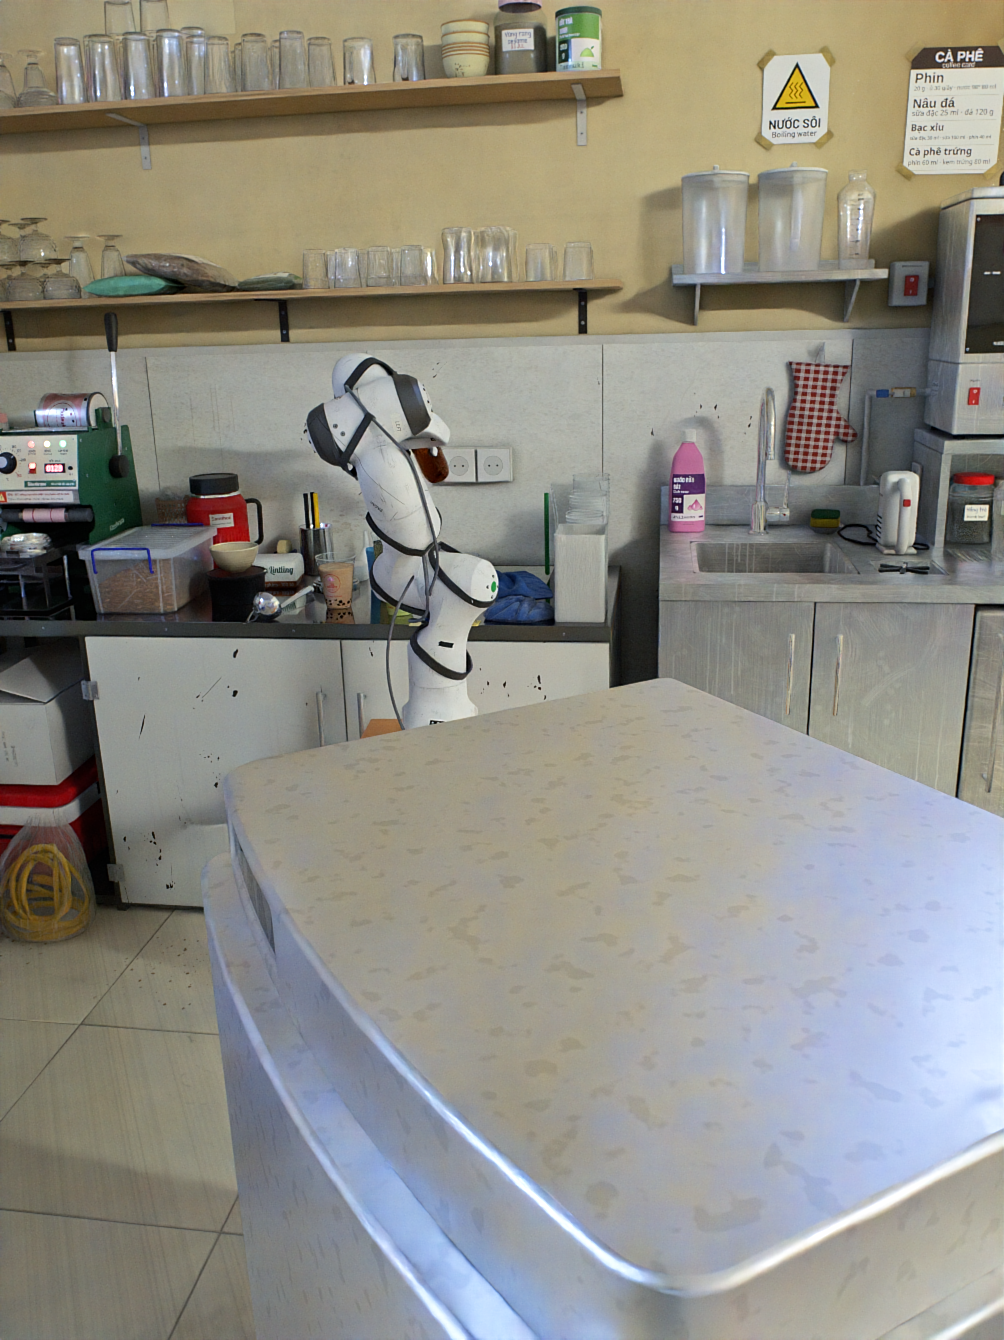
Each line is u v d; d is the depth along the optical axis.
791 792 0.980
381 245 2.830
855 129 2.598
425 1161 0.629
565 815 0.948
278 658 2.504
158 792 2.650
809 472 2.805
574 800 0.977
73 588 2.887
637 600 2.992
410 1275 0.606
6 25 2.802
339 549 3.070
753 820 0.928
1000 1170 0.566
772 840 0.892
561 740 1.118
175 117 2.743
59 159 2.881
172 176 2.853
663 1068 0.624
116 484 2.856
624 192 2.712
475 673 2.447
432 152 2.748
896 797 0.964
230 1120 1.074
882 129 2.590
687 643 2.306
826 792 0.978
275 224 2.852
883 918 0.771
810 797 0.969
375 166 2.776
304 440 2.995
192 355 2.971
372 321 2.889
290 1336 0.872
